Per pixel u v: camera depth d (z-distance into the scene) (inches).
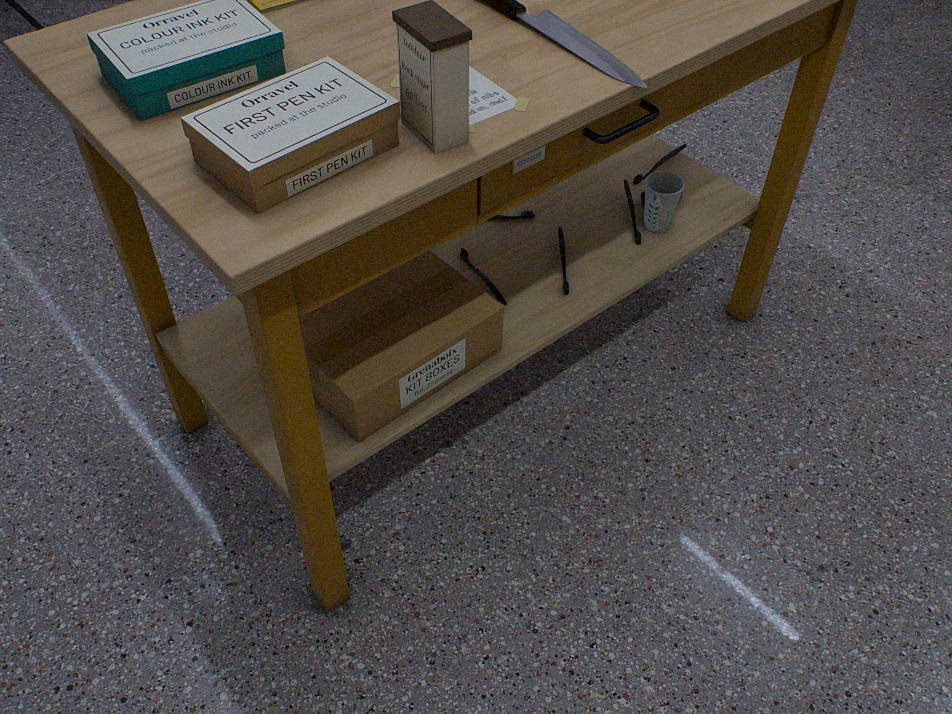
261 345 45.20
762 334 83.75
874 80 114.81
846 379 80.01
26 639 62.89
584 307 68.97
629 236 74.79
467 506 70.63
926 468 73.46
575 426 76.16
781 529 69.42
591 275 71.47
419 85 42.94
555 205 77.56
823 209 96.62
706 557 67.70
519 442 74.96
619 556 67.71
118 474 72.46
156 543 68.17
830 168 101.73
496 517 69.96
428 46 40.40
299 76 44.68
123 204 58.93
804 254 91.56
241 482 72.02
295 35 52.48
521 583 66.12
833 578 66.59
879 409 77.68
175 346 65.85
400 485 71.94
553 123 46.50
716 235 75.05
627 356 81.72
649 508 70.63
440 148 44.40
